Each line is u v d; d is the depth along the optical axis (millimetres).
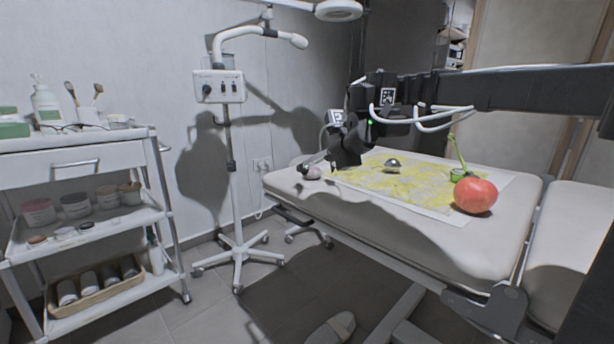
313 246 1598
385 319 1016
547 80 246
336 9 1085
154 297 1196
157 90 1234
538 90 254
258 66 1583
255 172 1776
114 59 1092
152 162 910
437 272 440
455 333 1031
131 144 840
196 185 1496
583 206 593
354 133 442
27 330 1029
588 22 877
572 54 917
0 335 935
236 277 1208
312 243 1628
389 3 1955
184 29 1248
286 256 1498
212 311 1123
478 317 394
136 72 1157
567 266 388
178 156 1382
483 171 840
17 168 673
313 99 1993
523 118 1024
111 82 1104
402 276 1345
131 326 1049
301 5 1127
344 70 2165
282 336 1012
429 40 2591
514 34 948
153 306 1147
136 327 1045
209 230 1626
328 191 668
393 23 2063
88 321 886
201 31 1304
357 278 1327
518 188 698
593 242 450
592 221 525
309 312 1122
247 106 1600
